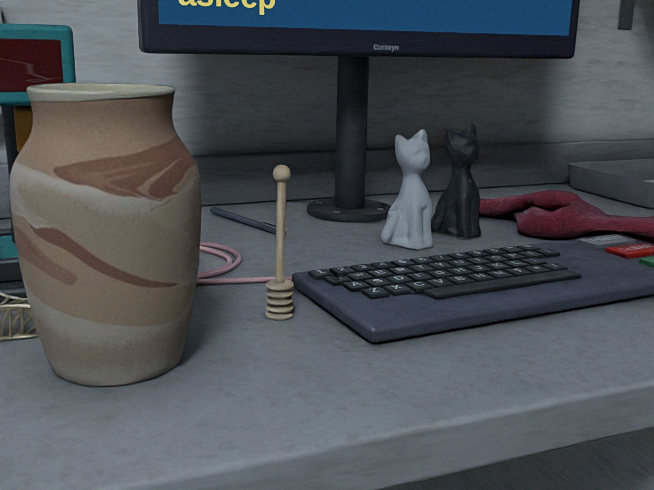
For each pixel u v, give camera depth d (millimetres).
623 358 484
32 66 525
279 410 406
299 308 563
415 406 414
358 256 704
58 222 389
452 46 795
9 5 783
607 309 574
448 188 778
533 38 832
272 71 910
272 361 468
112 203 387
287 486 368
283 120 930
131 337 416
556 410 426
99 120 390
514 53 827
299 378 445
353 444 378
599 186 1008
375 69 961
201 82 880
